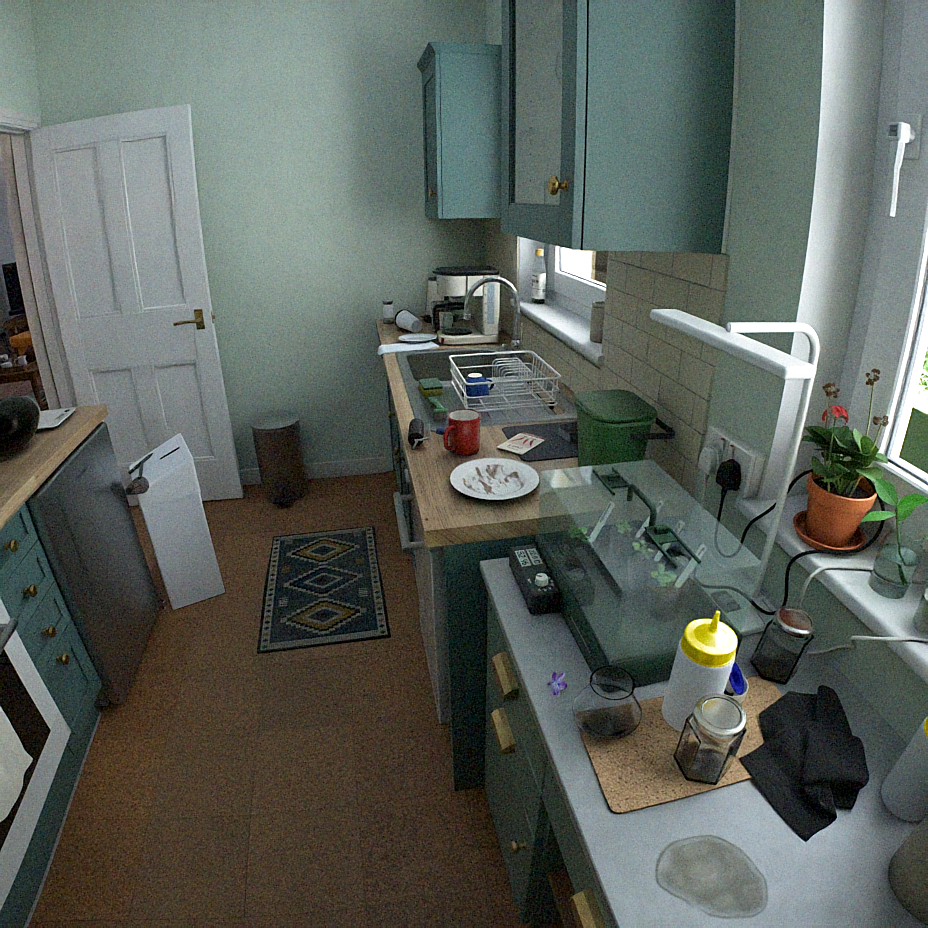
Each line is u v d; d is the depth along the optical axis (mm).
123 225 2348
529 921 1068
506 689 925
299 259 2753
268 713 1731
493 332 2414
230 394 2957
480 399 1738
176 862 1228
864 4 653
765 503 991
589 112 862
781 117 802
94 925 1035
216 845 1292
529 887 977
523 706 897
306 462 3209
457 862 1293
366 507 2953
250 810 1403
